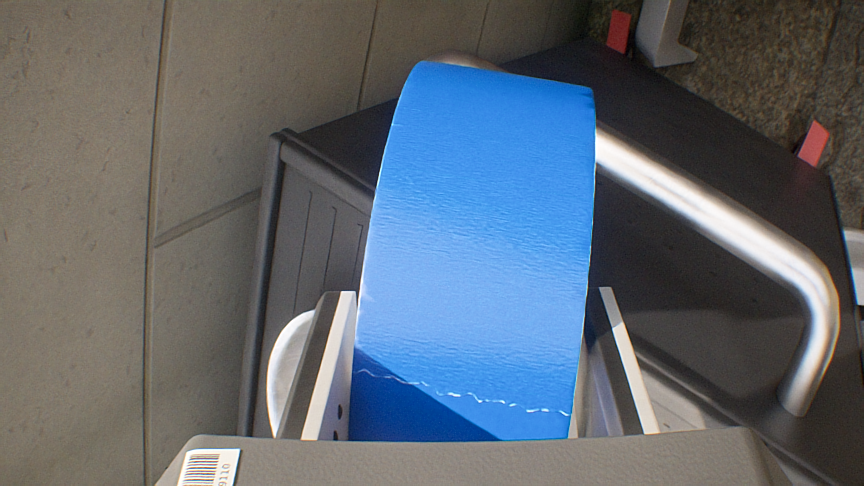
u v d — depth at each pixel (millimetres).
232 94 481
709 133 840
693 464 94
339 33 571
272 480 97
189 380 556
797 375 369
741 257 376
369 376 147
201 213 498
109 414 475
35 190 351
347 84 612
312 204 467
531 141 156
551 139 156
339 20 564
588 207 146
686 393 354
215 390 597
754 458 93
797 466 326
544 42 1056
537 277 143
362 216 447
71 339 416
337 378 141
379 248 148
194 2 413
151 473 548
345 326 151
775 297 501
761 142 916
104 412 469
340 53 584
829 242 664
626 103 812
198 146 469
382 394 147
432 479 96
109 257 426
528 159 153
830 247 652
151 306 481
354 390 148
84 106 364
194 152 467
